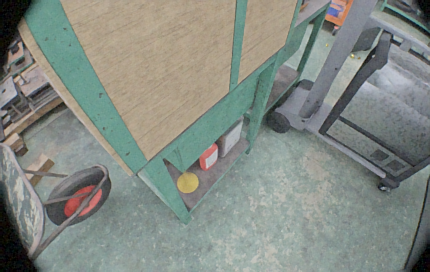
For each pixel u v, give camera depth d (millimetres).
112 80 275
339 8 2535
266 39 597
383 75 913
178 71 375
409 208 1250
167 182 620
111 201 1224
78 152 1403
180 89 410
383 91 948
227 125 922
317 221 1207
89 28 210
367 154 1254
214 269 1047
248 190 1306
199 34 362
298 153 1475
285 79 1669
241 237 1146
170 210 1216
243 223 1191
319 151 1491
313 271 1048
